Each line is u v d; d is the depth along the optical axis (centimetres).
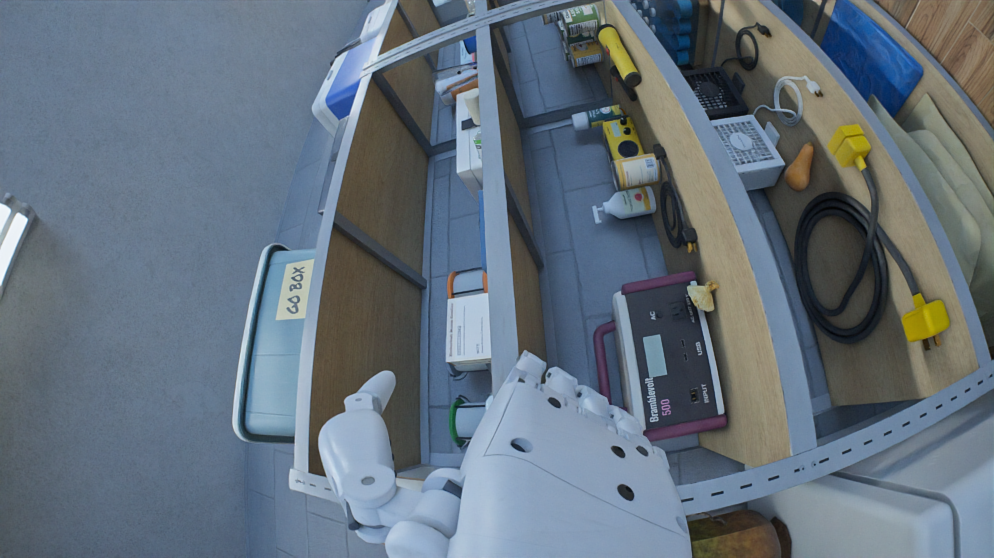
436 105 143.2
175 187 97.7
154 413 74.8
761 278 34.8
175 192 97.7
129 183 77.5
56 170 49.6
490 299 47.2
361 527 7.0
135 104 77.6
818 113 47.3
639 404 52.5
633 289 61.5
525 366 15.0
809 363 59.3
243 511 95.3
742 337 40.4
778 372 30.1
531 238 79.5
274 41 154.0
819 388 55.8
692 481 60.8
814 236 58.3
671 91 50.9
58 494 33.7
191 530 70.9
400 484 83.4
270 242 147.5
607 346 81.5
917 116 37.3
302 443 48.0
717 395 47.9
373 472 7.7
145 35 76.5
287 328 68.9
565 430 9.4
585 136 109.5
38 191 43.9
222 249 119.1
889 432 20.0
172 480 72.5
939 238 23.1
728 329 45.6
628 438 11.1
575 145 109.4
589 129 110.1
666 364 53.7
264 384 64.1
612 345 81.1
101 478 48.6
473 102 70.4
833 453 22.9
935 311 22.5
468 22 82.1
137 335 75.7
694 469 61.8
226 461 97.2
